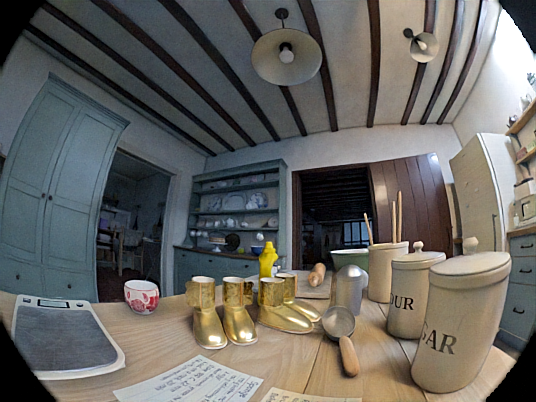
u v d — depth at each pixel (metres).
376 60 1.002
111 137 1.020
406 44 0.747
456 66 0.640
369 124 1.887
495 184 0.486
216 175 2.451
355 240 7.385
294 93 1.594
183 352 0.159
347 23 0.761
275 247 2.020
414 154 1.622
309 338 0.235
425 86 1.082
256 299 0.472
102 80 0.950
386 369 0.103
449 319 0.064
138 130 1.694
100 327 0.108
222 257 1.775
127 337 0.139
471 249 0.086
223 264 1.745
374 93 1.385
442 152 1.438
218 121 2.047
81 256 0.689
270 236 2.085
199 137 2.378
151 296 0.254
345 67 1.191
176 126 2.057
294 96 1.636
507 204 0.384
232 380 0.120
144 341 0.150
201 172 2.855
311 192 3.389
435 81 0.958
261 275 0.435
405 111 1.519
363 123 1.936
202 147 2.601
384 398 0.056
